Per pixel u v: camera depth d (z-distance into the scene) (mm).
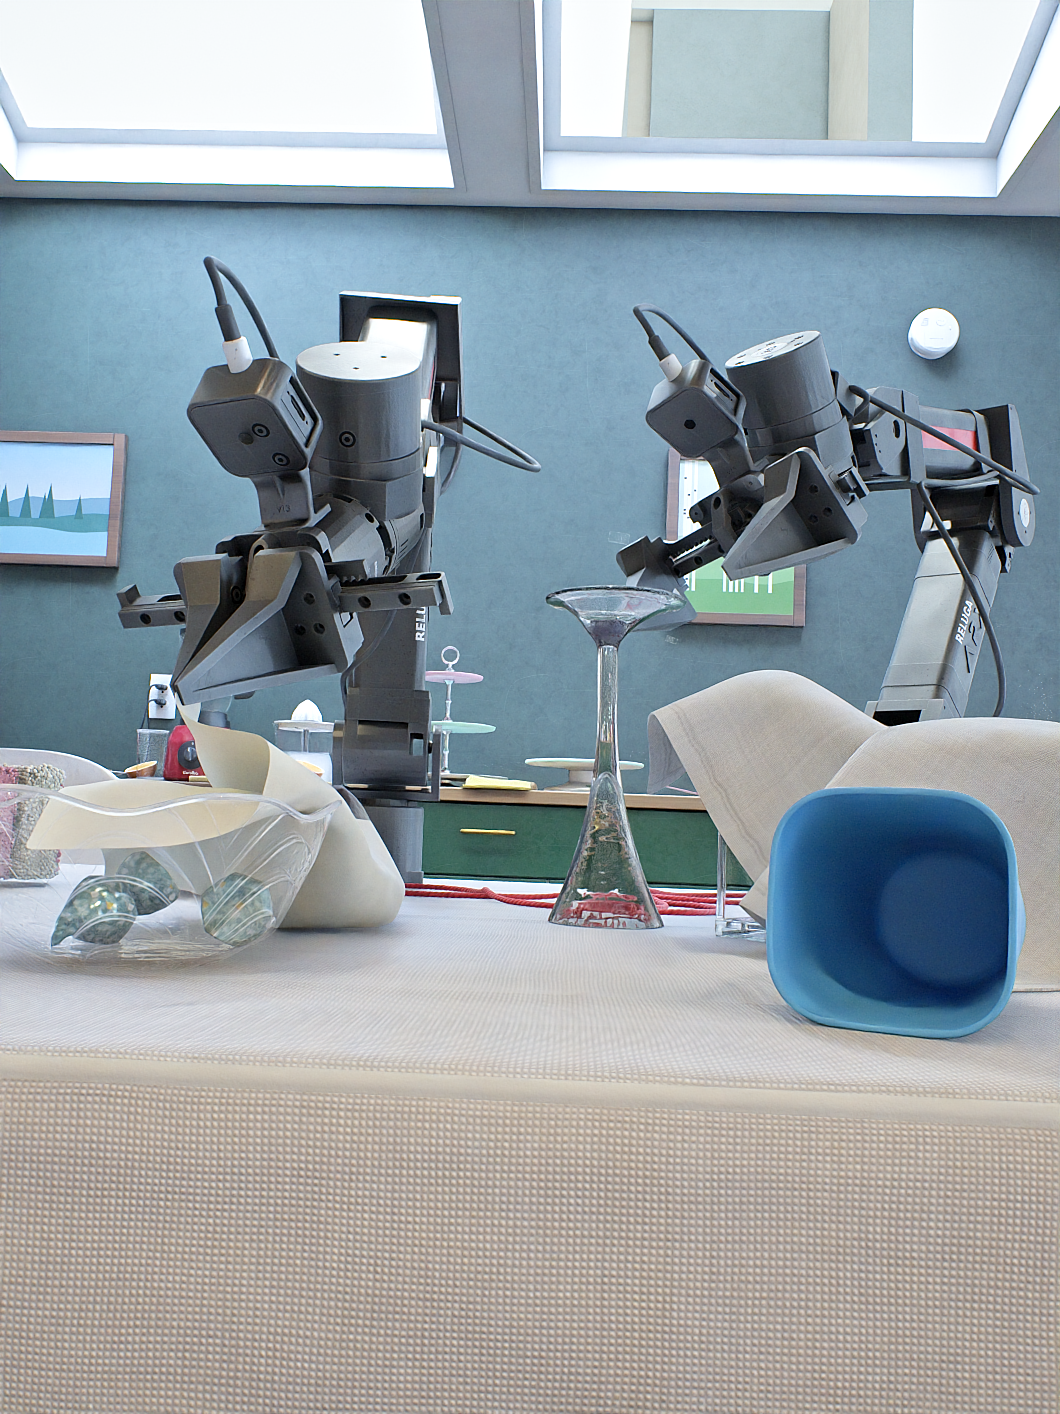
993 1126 242
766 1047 284
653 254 3199
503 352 3189
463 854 2622
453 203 3222
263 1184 244
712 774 552
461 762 3091
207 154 3165
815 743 527
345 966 405
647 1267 240
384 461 592
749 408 758
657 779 596
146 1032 273
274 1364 241
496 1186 243
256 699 3125
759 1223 240
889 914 408
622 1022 312
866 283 3170
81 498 3173
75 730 3135
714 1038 294
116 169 3170
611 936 550
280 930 518
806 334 761
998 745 471
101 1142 247
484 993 354
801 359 735
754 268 3185
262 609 513
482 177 3086
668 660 3096
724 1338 239
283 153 3158
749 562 649
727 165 3110
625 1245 241
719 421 722
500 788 2604
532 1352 240
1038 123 2804
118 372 3222
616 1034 294
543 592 3124
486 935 532
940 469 914
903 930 405
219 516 3175
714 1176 241
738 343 3167
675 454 3119
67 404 3219
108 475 3176
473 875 2637
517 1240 242
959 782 474
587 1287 240
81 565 3151
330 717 3114
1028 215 3169
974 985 388
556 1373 239
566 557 3131
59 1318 244
